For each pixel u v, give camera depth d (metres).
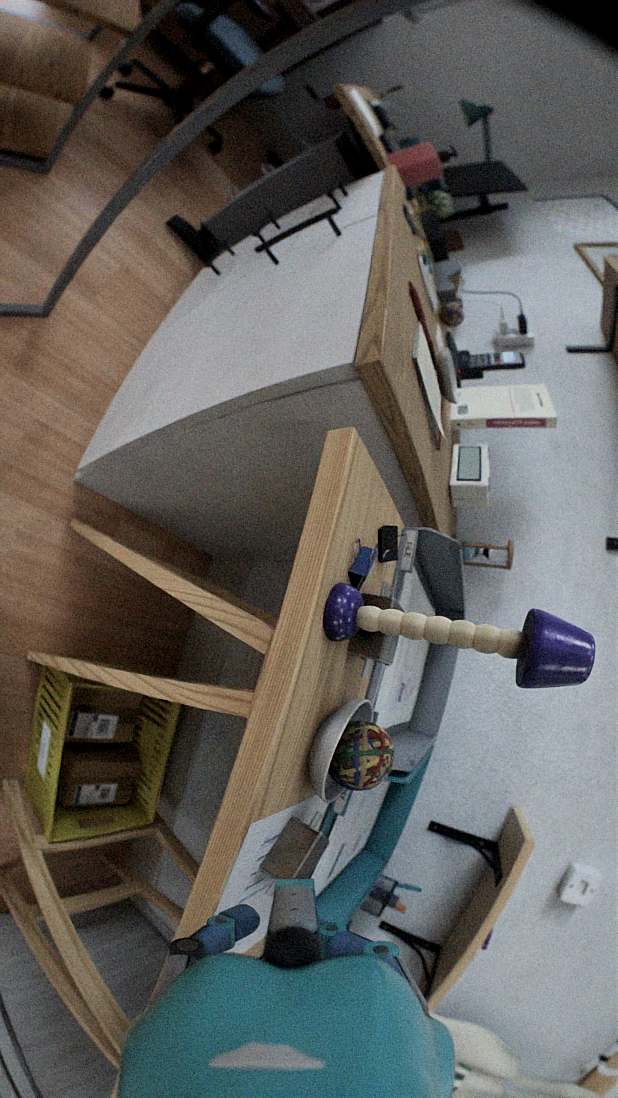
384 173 0.351
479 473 0.460
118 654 0.877
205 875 0.182
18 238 0.424
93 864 0.839
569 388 0.494
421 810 0.514
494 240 0.681
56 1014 0.336
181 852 0.709
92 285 0.609
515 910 0.318
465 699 0.537
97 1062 0.245
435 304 0.420
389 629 0.194
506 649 0.146
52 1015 0.329
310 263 0.343
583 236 0.412
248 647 0.911
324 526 0.213
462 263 0.769
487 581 0.570
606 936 0.178
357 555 0.241
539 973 0.219
